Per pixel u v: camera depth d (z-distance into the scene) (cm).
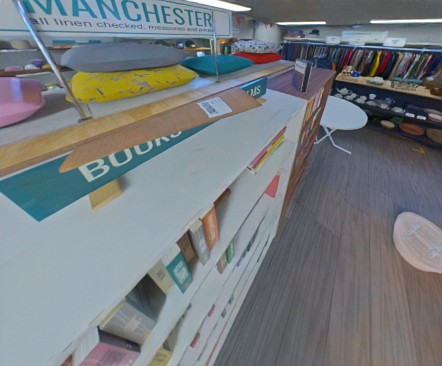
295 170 96.8
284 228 109.8
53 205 17.9
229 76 74.8
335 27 397.1
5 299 12.9
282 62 119.5
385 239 105.7
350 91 263.6
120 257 15.5
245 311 76.4
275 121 41.0
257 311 76.5
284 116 43.7
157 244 16.5
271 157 55.6
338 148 191.2
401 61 293.4
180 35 47.0
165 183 23.2
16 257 15.2
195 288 26.5
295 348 67.7
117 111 39.1
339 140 206.2
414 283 87.0
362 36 340.4
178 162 27.0
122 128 33.5
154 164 26.4
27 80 43.1
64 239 16.6
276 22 366.0
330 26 403.6
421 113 198.1
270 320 74.2
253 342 68.7
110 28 33.9
